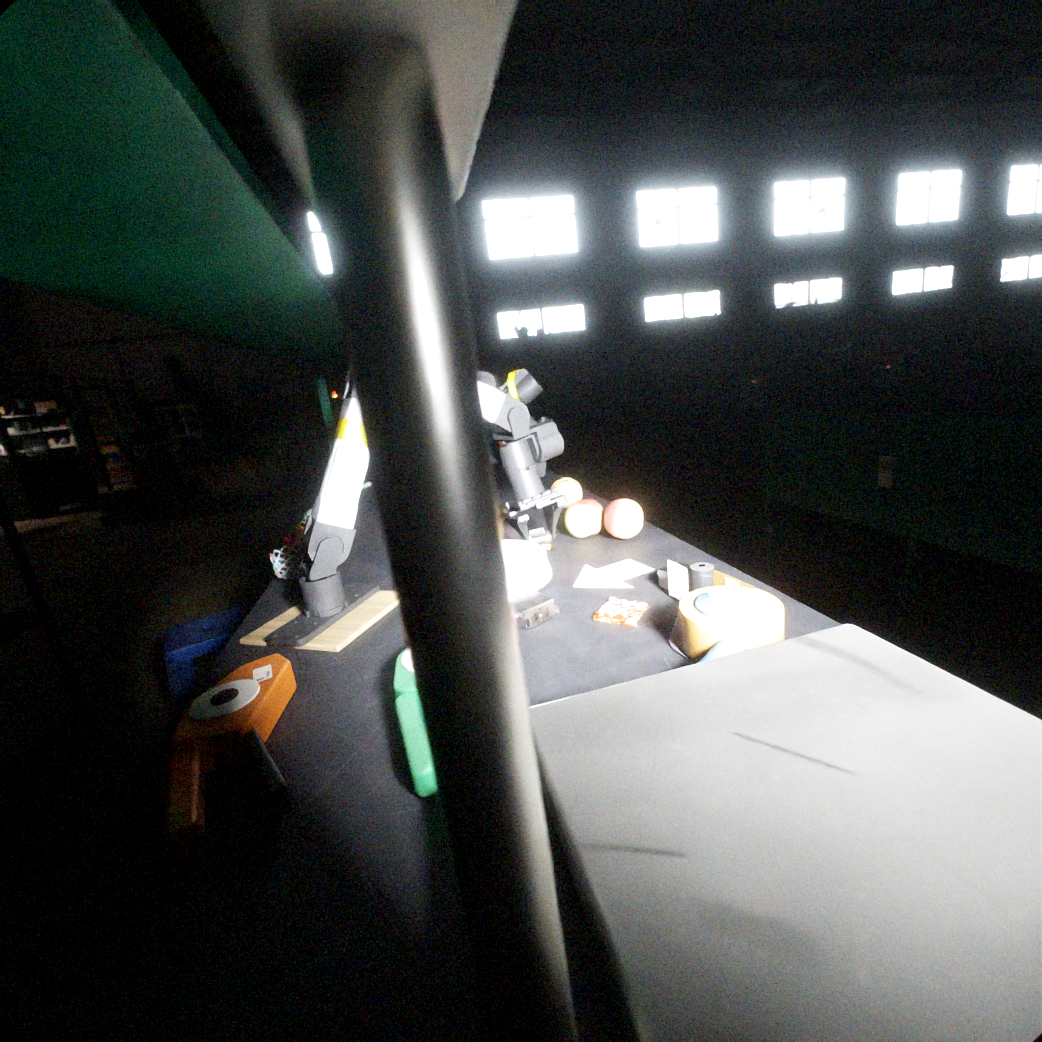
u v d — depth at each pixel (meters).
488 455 0.133
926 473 1.961
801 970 0.202
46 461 8.854
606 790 0.299
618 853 0.260
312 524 0.803
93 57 0.208
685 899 0.233
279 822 0.426
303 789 0.460
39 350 16.024
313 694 0.610
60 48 0.200
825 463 2.439
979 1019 0.180
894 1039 0.179
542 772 0.326
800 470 2.609
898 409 2.534
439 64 0.117
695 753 0.318
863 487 2.252
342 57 0.099
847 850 0.246
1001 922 0.209
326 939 0.328
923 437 1.947
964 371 7.764
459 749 0.140
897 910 0.219
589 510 1.028
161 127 0.263
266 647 0.749
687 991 0.200
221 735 0.490
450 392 0.119
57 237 0.387
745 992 0.197
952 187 22.314
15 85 0.216
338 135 0.103
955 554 2.336
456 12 0.103
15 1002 0.310
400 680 0.542
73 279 0.493
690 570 0.693
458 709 0.137
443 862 0.370
